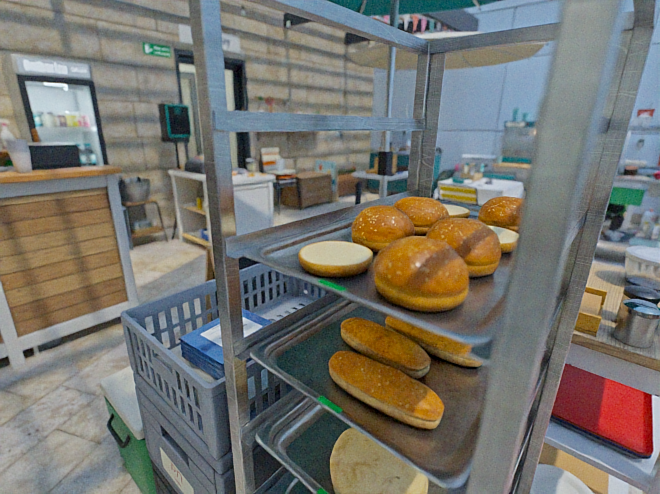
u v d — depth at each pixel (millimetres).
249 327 905
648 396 1069
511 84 5885
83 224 2169
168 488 950
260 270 1165
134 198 3923
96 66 3793
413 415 408
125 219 2483
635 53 553
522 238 222
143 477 1258
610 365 824
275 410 621
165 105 3960
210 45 393
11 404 1786
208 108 411
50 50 3482
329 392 474
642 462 892
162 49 4250
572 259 684
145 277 3273
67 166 2402
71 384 1926
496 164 5659
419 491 501
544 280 220
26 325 2062
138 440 1176
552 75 193
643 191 3400
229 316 499
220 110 417
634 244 3553
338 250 482
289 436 615
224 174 442
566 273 697
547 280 218
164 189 4638
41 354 2172
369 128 651
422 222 591
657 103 4815
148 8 4024
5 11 3192
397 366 500
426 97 792
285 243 521
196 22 388
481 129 6353
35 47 3395
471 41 699
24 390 1879
